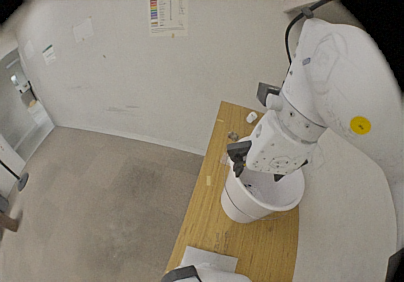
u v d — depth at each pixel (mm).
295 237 500
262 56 636
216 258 474
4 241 875
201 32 635
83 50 846
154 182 1518
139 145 1803
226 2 389
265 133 161
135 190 1467
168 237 1222
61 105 1668
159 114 1405
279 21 365
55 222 1217
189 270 211
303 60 63
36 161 1727
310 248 386
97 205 1365
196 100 1144
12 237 965
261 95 191
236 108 1006
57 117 2000
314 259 333
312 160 539
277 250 480
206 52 760
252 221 515
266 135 160
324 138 446
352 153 259
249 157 212
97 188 1473
